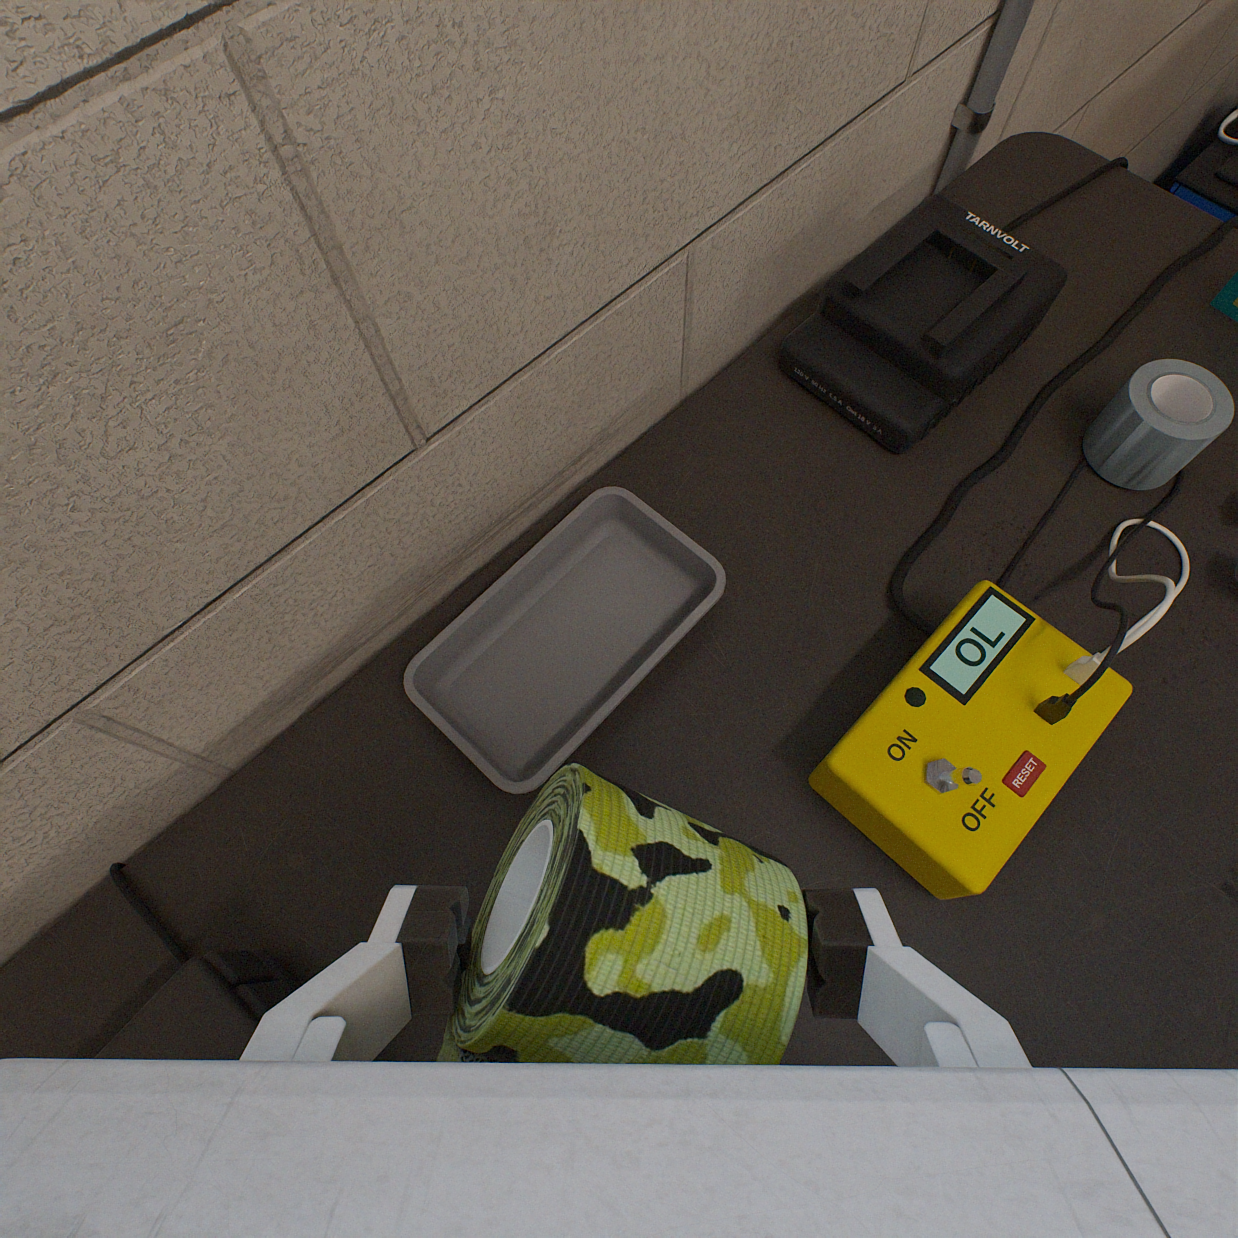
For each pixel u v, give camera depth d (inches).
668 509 18.31
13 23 7.30
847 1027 13.95
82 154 8.37
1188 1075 4.14
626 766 15.92
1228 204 44.41
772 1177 3.62
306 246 10.98
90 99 8.10
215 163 9.39
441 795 15.79
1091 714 13.93
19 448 9.99
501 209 13.08
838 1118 3.88
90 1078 4.09
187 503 12.49
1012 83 24.63
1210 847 15.00
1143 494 18.12
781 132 17.40
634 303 17.77
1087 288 20.66
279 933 14.83
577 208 14.37
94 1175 3.62
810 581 17.47
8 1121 3.86
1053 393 19.33
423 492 16.83
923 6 18.09
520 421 17.66
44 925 17.50
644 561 17.68
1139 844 15.05
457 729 15.63
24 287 8.82
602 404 19.77
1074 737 13.78
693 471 18.71
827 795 14.99
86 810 15.85
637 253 16.59
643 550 17.78
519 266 14.30
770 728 16.16
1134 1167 3.66
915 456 18.71
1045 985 14.13
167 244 9.62
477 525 19.35
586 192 14.26
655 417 22.40
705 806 15.56
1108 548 17.59
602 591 17.41
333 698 16.68
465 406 15.89
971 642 14.47
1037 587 17.26
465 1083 4.07
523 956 5.04
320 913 14.95
